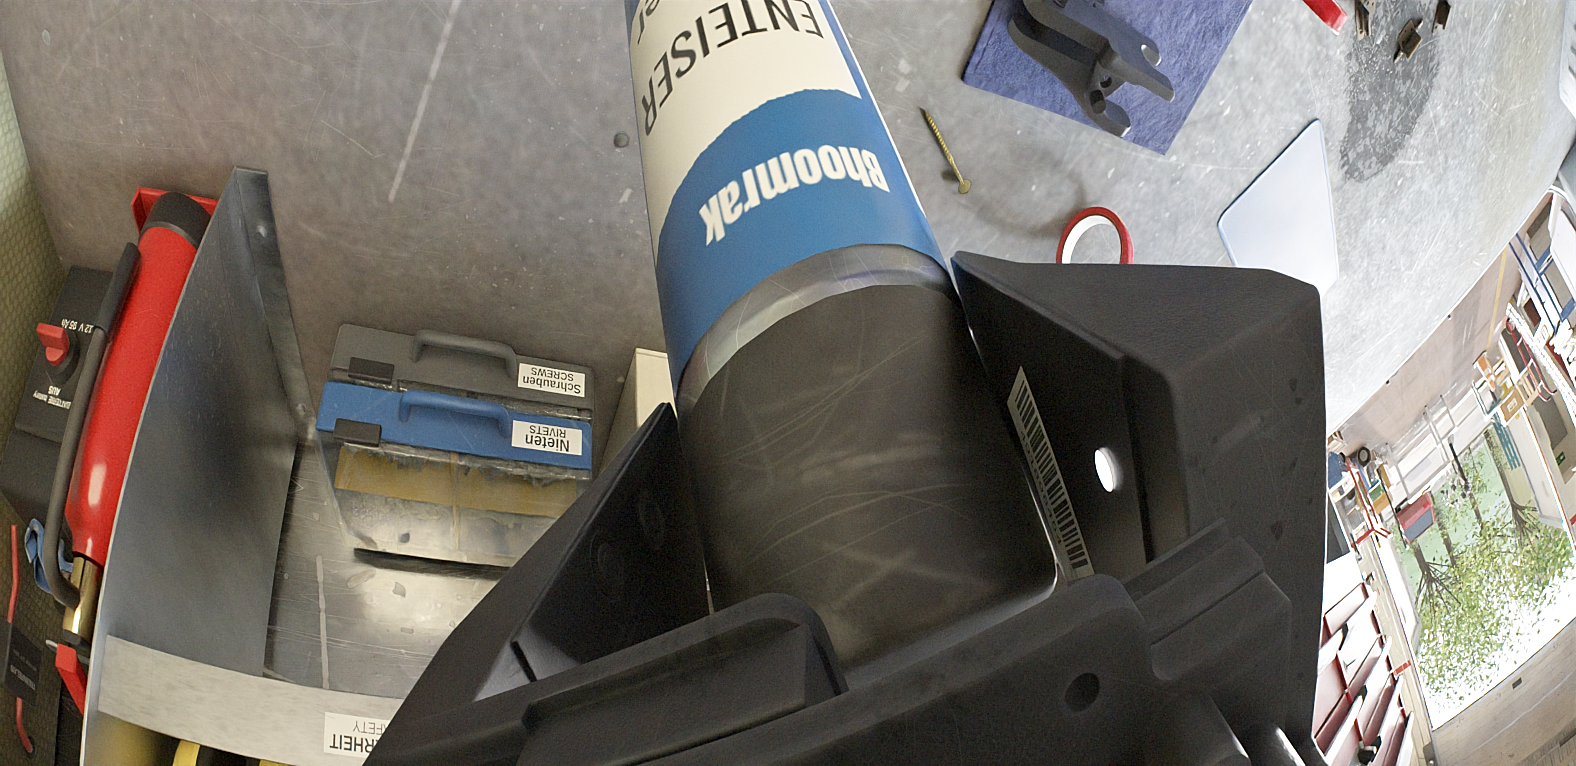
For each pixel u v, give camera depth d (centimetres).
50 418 24.2
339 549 58.0
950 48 48.0
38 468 21.8
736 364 10.0
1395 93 59.8
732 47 12.7
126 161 28.4
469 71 38.8
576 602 7.7
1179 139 60.2
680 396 11.5
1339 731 73.6
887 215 11.0
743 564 9.1
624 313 60.7
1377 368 142.8
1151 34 49.3
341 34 32.8
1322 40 52.2
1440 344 407.5
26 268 22.4
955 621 8.1
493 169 45.2
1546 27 50.5
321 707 26.2
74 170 25.0
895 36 46.3
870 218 10.8
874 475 8.6
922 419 9.1
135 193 30.6
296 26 30.7
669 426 12.5
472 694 5.5
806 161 11.1
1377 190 75.7
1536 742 465.1
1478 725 588.0
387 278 48.8
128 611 20.8
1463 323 394.2
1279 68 54.6
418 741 5.1
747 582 9.0
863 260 10.2
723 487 9.8
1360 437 527.4
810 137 11.4
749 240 10.6
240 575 40.8
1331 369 127.6
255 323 43.3
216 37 27.7
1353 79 57.1
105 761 15.5
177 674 20.7
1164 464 5.3
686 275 11.3
